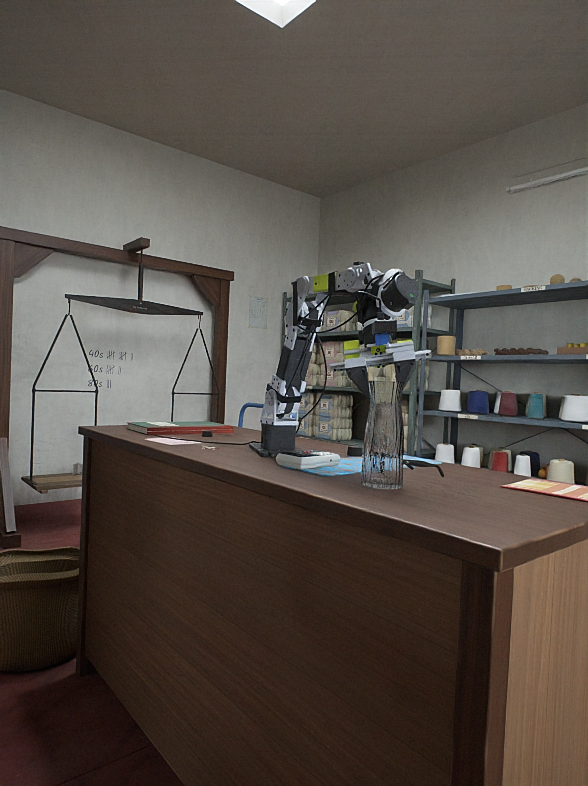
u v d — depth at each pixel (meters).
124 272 4.187
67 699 1.759
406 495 0.942
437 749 0.745
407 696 0.787
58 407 3.919
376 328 0.994
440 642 0.744
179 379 4.535
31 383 3.794
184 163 4.471
